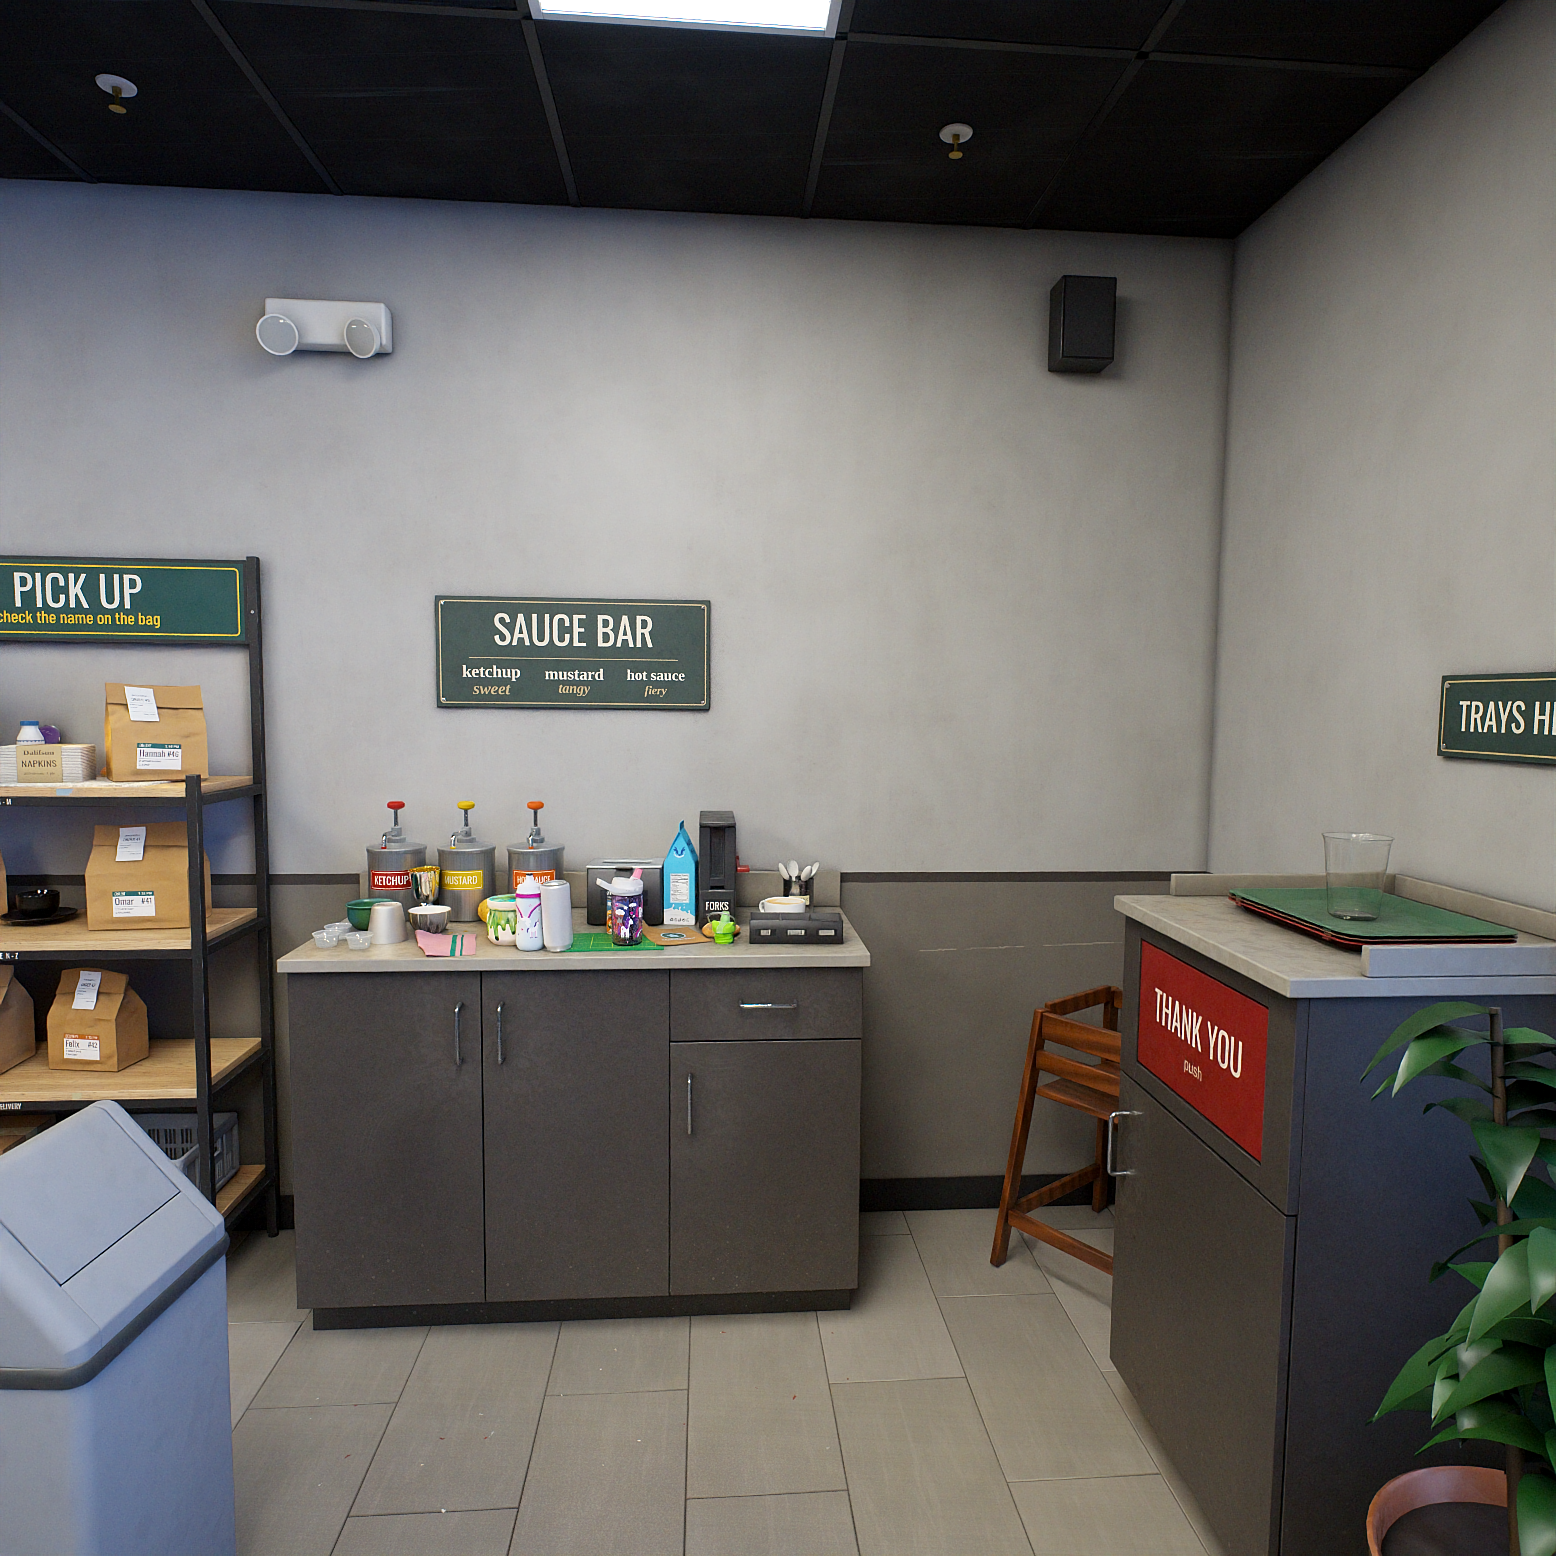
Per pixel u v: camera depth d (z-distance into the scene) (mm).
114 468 2676
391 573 2754
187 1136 2831
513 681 2788
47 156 2492
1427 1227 1551
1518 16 1861
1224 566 2910
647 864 2640
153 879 2501
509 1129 2344
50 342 2639
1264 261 2708
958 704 2908
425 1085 2321
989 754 2927
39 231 2616
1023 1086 2678
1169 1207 1913
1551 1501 1098
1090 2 1906
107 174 2575
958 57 2072
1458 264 2007
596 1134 2362
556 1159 2359
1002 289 2824
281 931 2806
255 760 2723
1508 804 1877
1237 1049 1677
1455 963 1507
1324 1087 1519
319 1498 1911
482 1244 2361
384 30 2008
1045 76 2132
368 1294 2349
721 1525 1858
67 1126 1536
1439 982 1507
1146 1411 2009
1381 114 2239
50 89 2215
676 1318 2479
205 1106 2436
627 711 2834
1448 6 1907
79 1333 1334
